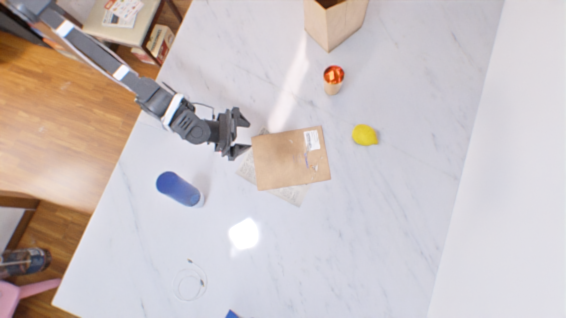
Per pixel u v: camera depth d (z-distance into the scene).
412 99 1.158
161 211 1.137
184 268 1.087
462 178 1.067
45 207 2.078
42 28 1.818
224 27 1.286
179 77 1.251
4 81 2.317
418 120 1.139
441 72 1.173
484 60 1.170
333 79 1.177
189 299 1.063
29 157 2.167
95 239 1.133
